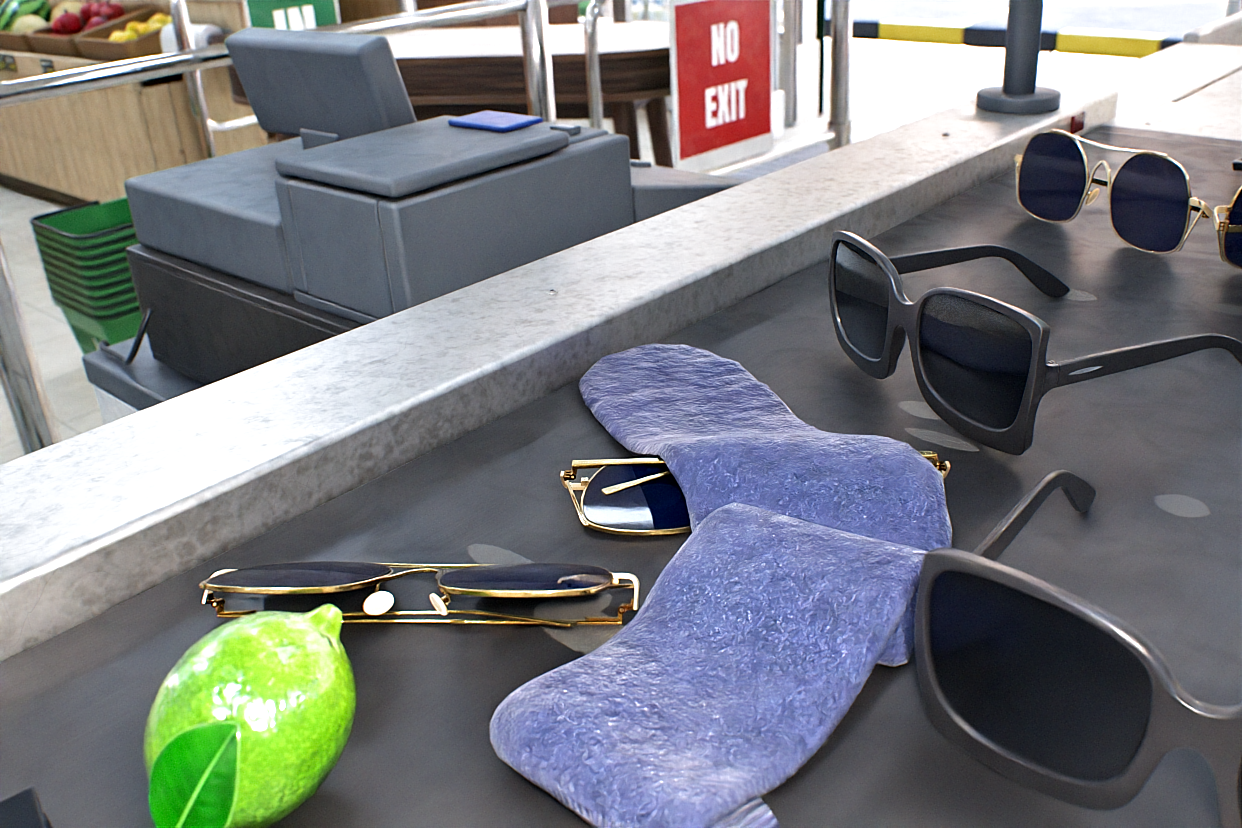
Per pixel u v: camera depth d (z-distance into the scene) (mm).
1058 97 920
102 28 3858
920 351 471
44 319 3253
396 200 693
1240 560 375
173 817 269
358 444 456
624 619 367
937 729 306
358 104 874
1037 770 281
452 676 345
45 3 4327
